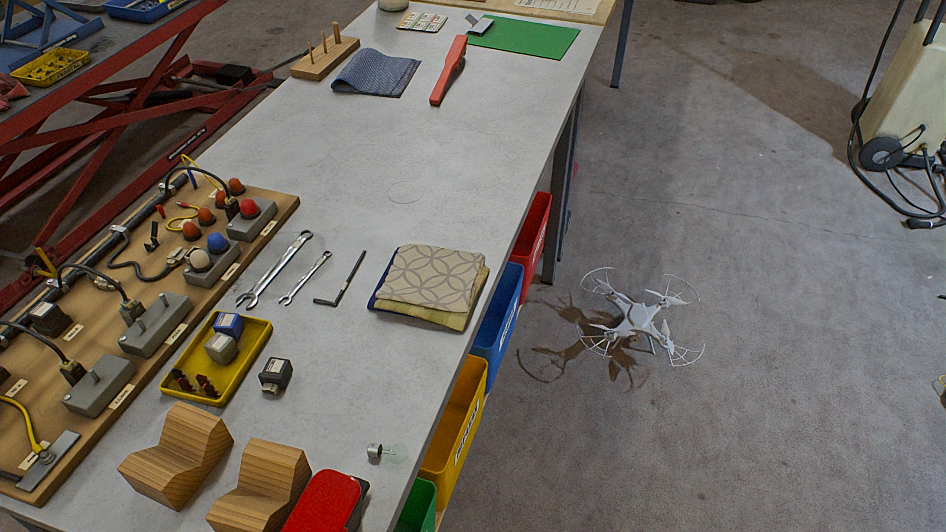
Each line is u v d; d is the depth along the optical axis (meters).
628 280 2.071
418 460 0.682
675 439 1.646
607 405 1.722
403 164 1.081
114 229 0.914
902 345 1.867
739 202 2.366
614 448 1.628
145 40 2.201
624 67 3.163
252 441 0.641
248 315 0.831
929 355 1.840
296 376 0.760
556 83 1.286
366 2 3.792
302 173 1.063
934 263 2.121
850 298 2.006
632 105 2.890
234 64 2.997
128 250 0.904
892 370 1.802
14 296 1.991
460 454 1.313
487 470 1.585
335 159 1.093
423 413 0.721
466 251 0.920
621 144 2.656
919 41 2.250
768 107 2.870
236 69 2.959
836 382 1.773
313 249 0.925
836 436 1.649
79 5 2.327
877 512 1.501
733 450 1.622
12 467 0.659
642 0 3.790
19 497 0.636
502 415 1.701
